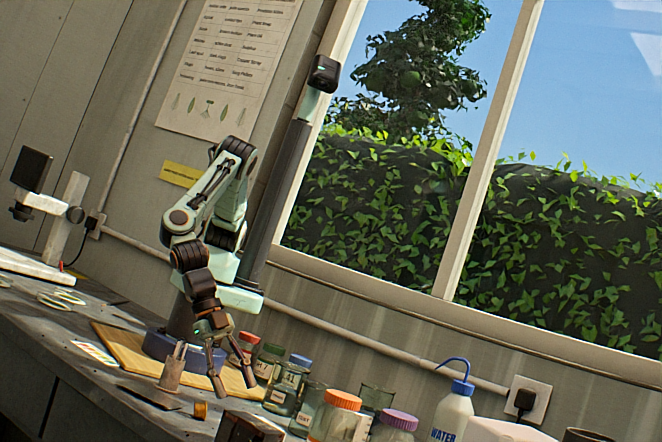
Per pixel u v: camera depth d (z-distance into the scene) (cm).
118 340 138.2
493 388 146.2
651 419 133.1
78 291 179.7
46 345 114.7
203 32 230.7
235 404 127.1
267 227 157.6
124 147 225.2
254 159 128.3
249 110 208.3
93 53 245.1
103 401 103.7
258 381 155.4
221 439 98.7
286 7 218.1
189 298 104.8
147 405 105.0
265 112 206.2
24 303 138.8
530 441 85.2
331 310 172.5
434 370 153.2
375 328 165.7
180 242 106.5
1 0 212.4
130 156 224.9
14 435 202.3
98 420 105.0
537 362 147.2
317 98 167.8
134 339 145.4
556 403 142.1
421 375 156.5
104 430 103.7
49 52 230.0
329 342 169.2
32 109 226.5
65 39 234.7
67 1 233.6
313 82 162.8
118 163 223.7
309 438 103.5
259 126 205.2
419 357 156.1
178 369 119.3
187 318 140.0
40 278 171.4
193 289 102.8
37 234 231.5
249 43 219.1
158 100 228.9
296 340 173.2
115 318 164.6
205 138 211.8
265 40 216.5
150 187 215.4
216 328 100.7
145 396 107.0
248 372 103.0
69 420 107.7
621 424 135.1
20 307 133.7
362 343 162.9
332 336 169.5
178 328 139.4
